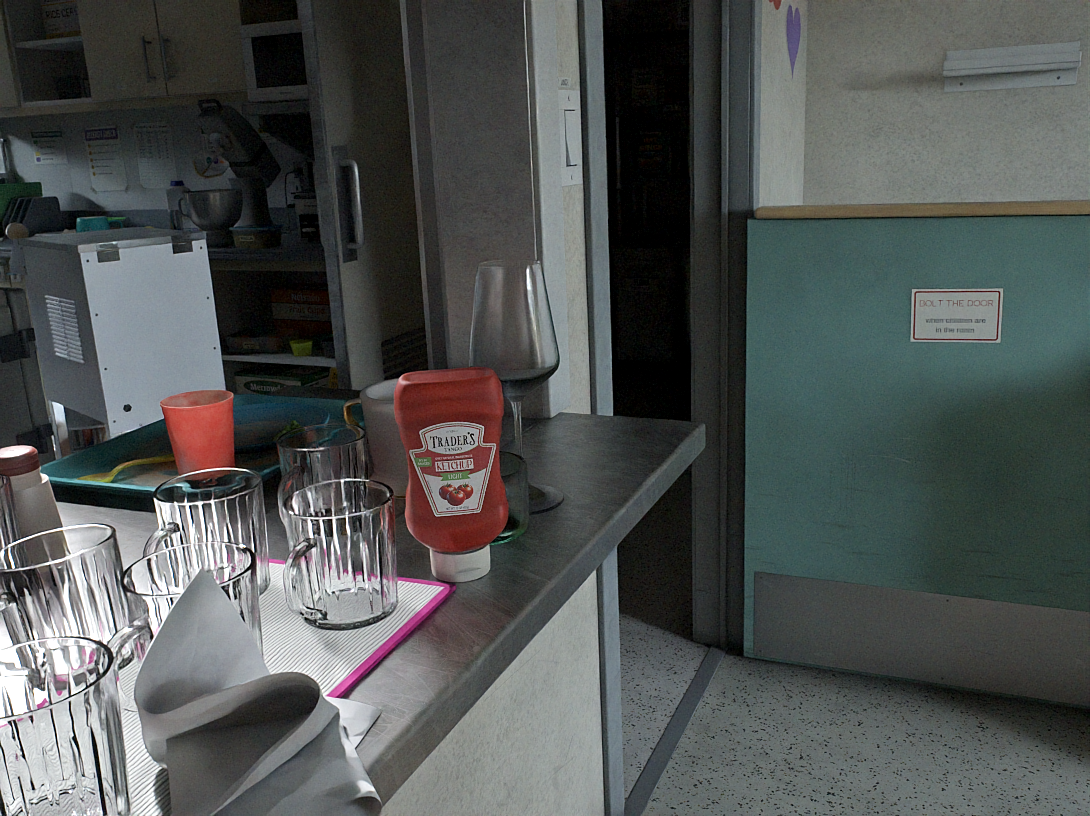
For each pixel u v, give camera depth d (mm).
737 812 1897
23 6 4177
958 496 2133
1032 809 1869
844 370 2154
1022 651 2167
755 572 2353
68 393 2944
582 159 1311
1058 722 2130
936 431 2115
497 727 1190
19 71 4179
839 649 2324
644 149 5259
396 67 3278
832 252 2099
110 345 2740
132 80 3916
